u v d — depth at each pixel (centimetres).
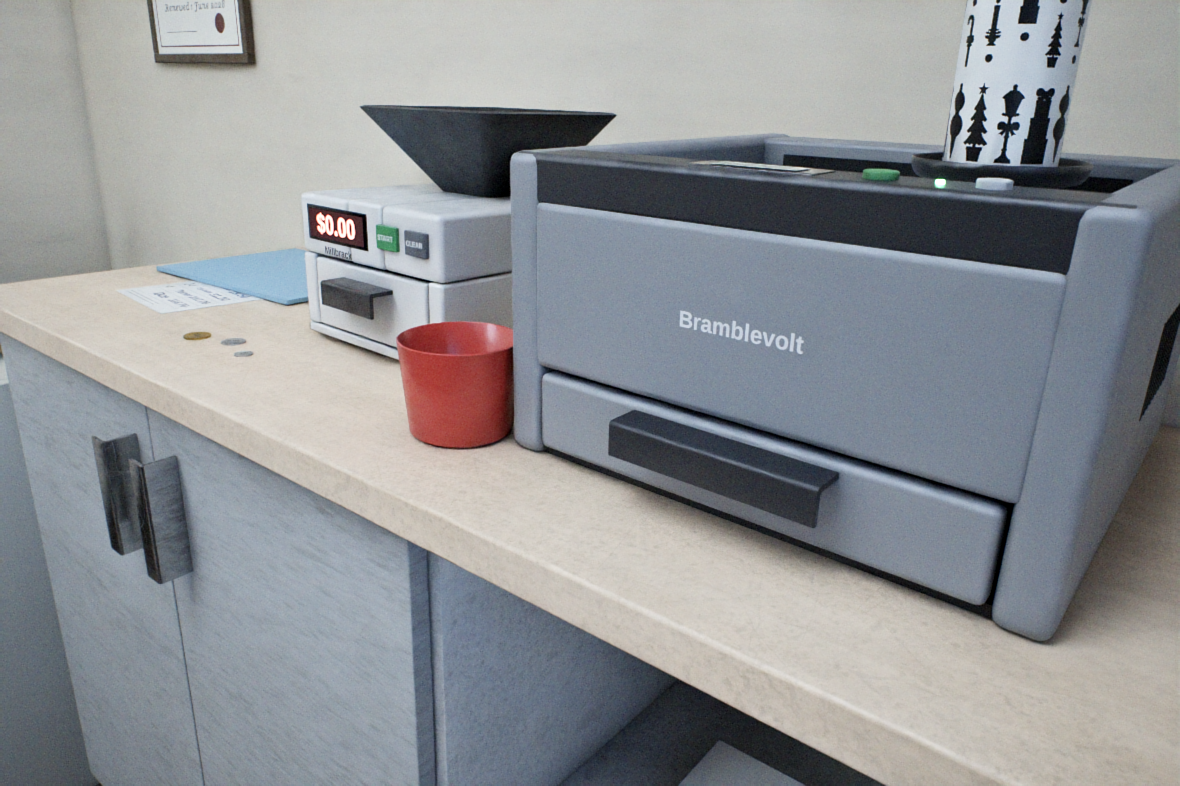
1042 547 40.0
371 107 83.9
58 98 183.3
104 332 88.1
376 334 81.4
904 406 42.6
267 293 103.7
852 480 45.3
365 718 70.1
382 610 64.3
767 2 85.3
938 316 40.3
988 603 43.5
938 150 66.6
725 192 46.2
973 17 48.3
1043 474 39.1
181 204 171.3
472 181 83.7
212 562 82.0
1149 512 56.0
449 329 67.3
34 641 127.0
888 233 41.0
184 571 84.7
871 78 80.7
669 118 95.6
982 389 39.9
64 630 119.8
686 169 47.5
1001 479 40.4
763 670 39.5
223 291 106.7
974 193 38.3
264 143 147.4
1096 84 69.6
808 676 38.8
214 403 69.5
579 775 83.5
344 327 84.8
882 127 81.1
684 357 50.6
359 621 66.9
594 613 45.8
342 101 131.2
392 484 56.3
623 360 53.7
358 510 58.3
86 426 94.6
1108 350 36.2
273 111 143.4
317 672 73.6
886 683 38.5
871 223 41.4
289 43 136.1
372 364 80.7
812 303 44.3
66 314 94.3
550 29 103.0
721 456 47.4
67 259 192.1
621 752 86.6
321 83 133.4
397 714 66.7
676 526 52.0
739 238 46.1
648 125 97.5
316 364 80.2
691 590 45.3
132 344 84.4
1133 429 48.5
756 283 46.2
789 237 44.4
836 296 43.4
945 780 34.8
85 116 188.2
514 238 57.1
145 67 167.0
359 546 64.2
